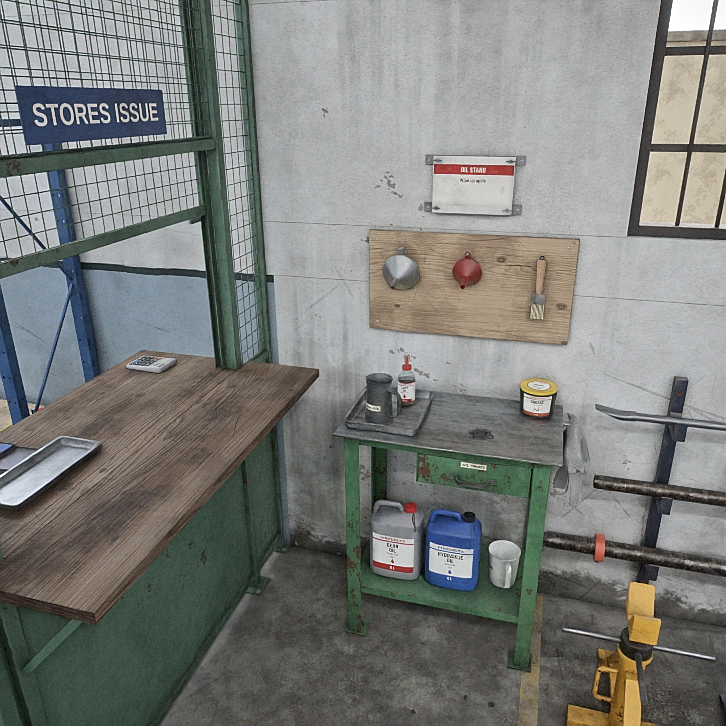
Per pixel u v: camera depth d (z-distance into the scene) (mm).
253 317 2497
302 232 2313
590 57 1867
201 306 2545
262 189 2296
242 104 2143
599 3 1813
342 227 2264
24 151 2514
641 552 2282
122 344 2724
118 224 2515
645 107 1900
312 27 2050
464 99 2002
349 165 2177
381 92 2063
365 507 2678
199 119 1947
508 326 2205
